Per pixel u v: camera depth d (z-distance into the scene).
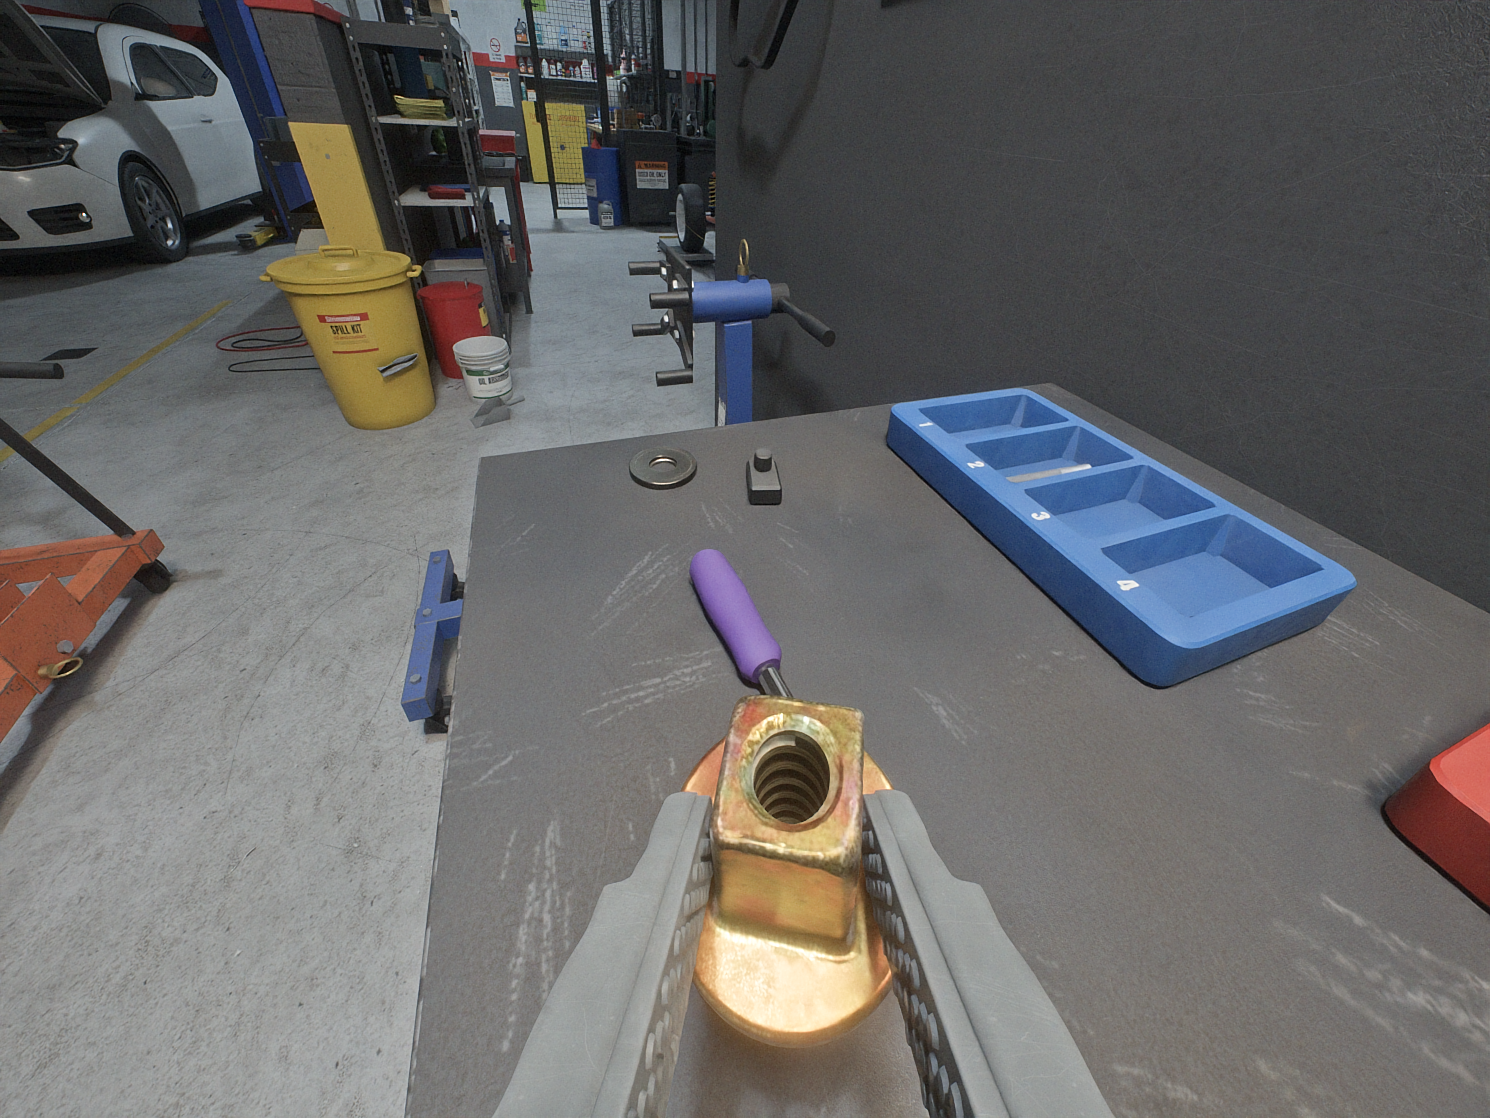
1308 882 0.202
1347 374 0.389
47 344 2.915
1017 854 0.205
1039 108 0.588
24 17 3.496
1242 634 0.266
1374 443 0.381
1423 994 0.177
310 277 1.978
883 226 0.885
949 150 0.723
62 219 3.861
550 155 6.636
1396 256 0.358
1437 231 0.340
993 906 0.191
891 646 0.283
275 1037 0.839
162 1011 0.855
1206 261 0.461
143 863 1.015
